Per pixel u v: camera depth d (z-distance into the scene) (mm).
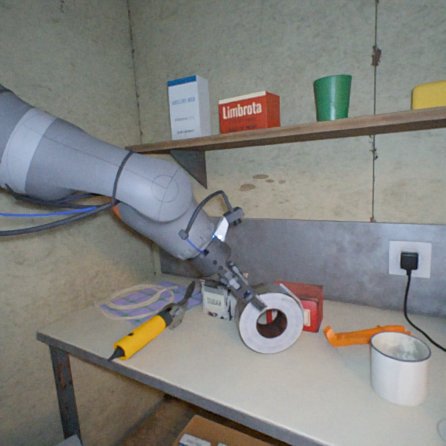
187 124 821
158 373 572
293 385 520
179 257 553
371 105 724
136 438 998
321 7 743
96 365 974
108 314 828
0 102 425
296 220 846
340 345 621
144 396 1159
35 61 789
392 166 723
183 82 806
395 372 456
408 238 716
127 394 1087
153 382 566
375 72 723
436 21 639
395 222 740
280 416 457
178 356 621
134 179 453
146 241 1143
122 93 1028
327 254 818
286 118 830
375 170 743
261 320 748
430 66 657
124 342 610
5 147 420
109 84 983
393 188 730
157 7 977
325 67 760
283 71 813
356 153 757
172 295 905
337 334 639
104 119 971
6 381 754
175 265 1100
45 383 837
